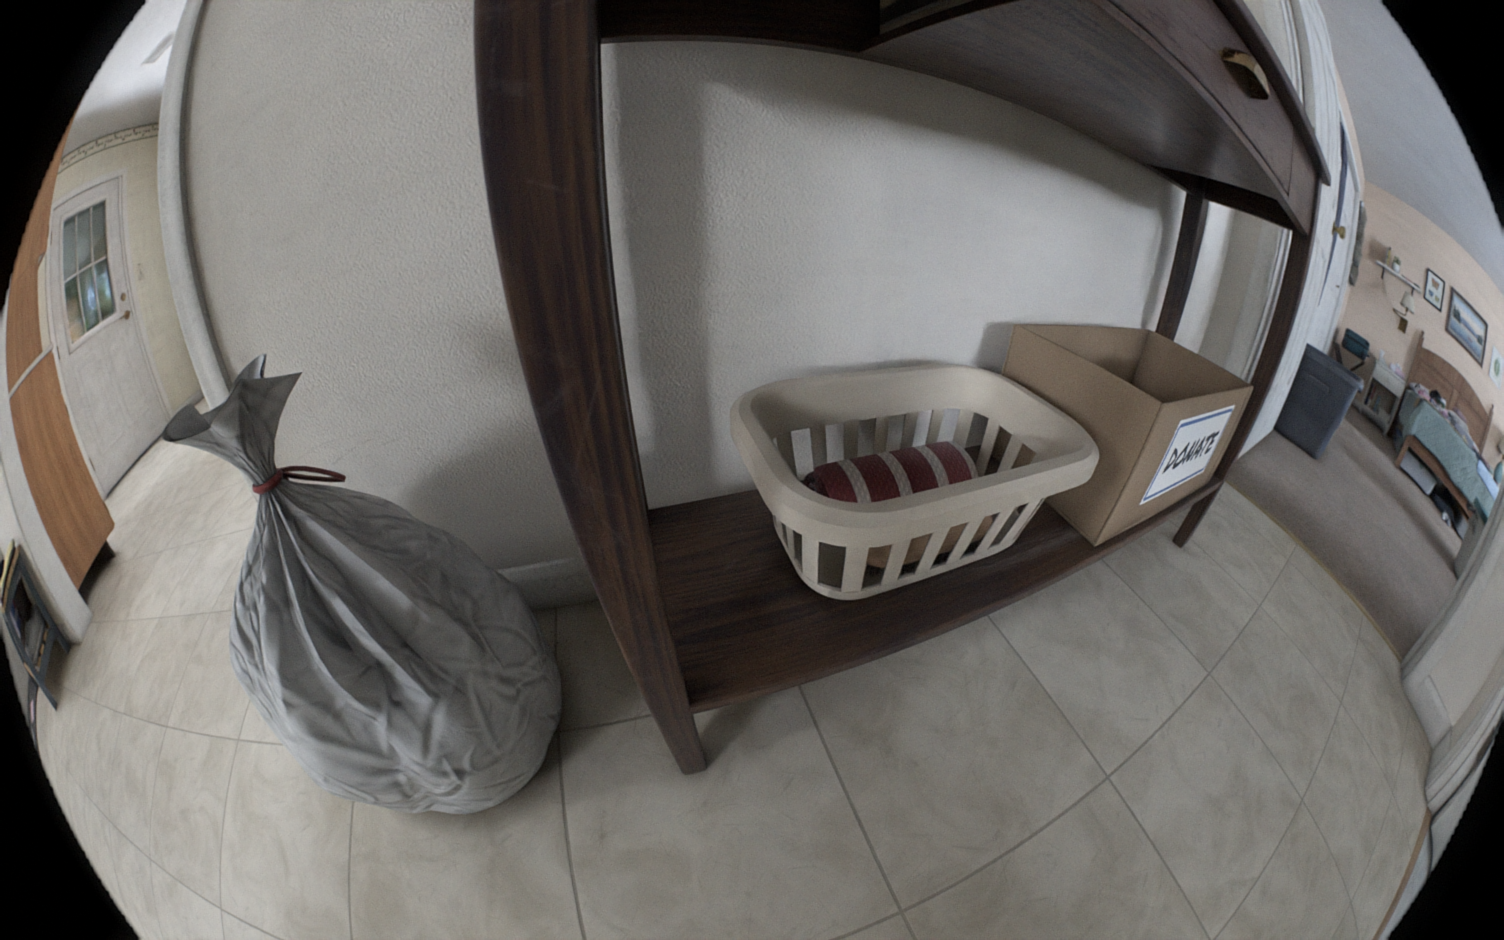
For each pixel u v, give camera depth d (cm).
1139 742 39.7
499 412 44.0
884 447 52.9
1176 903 20.8
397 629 26.0
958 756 43.1
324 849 24.5
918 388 50.6
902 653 55.5
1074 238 53.5
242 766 27.0
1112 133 34.3
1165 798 32.4
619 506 19.5
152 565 48.2
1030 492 32.9
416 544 30.7
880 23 26.1
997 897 28.9
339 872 23.1
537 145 10.6
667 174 36.3
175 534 60.3
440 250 32.8
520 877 30.4
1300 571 56.7
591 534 19.9
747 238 42.4
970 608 40.1
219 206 17.7
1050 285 57.3
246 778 26.0
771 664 35.9
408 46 20.0
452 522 49.1
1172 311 61.1
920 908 29.4
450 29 20.8
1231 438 54.2
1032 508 40.6
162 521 63.2
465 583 34.8
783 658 36.4
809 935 28.1
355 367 34.9
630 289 41.7
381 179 26.5
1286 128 17.1
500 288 37.1
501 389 42.7
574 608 61.0
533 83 9.4
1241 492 82.2
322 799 29.7
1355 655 34.2
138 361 92.8
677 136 34.4
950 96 37.7
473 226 32.9
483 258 34.9
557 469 17.5
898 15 23.8
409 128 25.0
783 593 42.4
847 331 52.2
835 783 41.7
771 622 39.5
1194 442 43.2
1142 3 10.4
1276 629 47.2
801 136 37.5
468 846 31.7
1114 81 19.9
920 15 22.3
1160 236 58.2
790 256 44.8
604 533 20.1
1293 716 32.8
